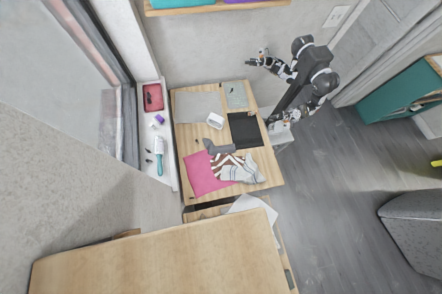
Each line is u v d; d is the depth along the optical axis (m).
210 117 1.007
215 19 0.848
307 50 0.815
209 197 0.954
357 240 1.641
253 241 0.152
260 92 1.537
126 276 0.138
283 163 1.899
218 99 1.205
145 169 0.795
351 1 0.907
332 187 1.824
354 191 1.819
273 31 0.979
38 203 0.155
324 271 1.533
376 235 1.666
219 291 0.138
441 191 1.508
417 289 1.515
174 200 0.785
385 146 2.041
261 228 0.156
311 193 1.789
